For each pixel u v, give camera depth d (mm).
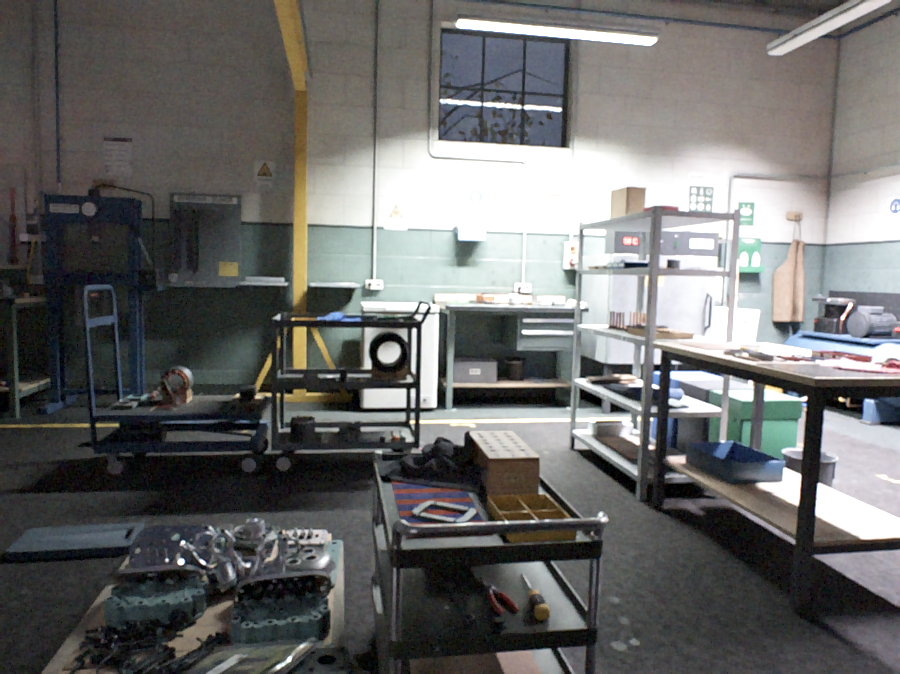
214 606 1792
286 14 3650
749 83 5982
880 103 5615
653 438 4180
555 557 1312
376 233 5551
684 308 5194
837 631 2017
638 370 4180
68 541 2459
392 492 1653
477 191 5657
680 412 3172
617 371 6029
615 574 2383
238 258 5367
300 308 5338
